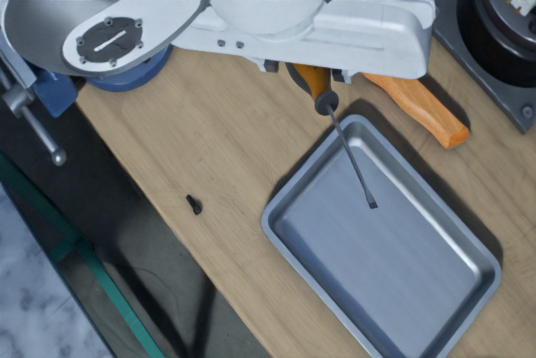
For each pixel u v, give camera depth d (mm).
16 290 808
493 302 800
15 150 1764
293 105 868
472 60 864
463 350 786
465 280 806
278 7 375
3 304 804
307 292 808
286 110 866
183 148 856
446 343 760
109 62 326
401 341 790
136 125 865
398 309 799
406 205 831
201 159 852
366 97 869
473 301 786
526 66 803
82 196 1729
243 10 377
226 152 854
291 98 870
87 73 327
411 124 859
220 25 445
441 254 815
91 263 1549
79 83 881
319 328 797
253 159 851
